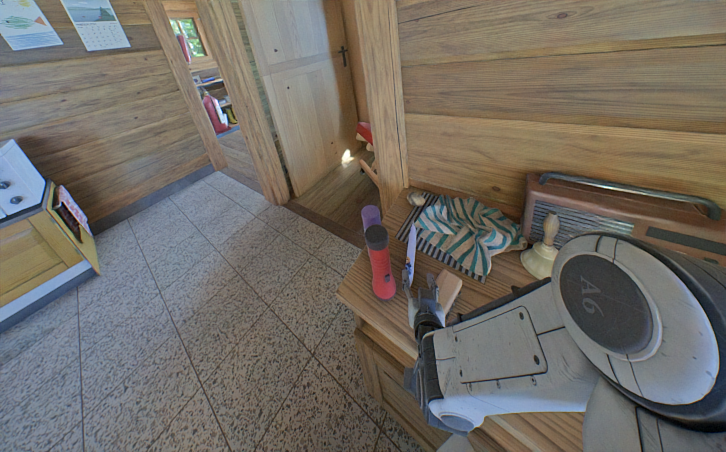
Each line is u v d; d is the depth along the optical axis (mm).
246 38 1417
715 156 389
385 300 485
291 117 1599
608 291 101
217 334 957
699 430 89
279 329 936
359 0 667
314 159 1821
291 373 803
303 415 707
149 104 1912
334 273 1123
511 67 519
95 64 1647
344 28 1996
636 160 449
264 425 701
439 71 621
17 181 1087
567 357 122
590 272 110
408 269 494
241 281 1166
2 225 1055
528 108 527
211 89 3550
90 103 1643
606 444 97
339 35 1917
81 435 746
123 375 879
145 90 1884
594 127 475
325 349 850
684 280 88
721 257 364
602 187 475
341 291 523
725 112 367
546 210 495
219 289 1145
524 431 310
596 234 121
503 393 153
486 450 399
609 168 478
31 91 1437
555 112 499
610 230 438
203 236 1518
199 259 1344
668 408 83
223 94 3701
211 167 2360
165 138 2021
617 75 423
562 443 296
